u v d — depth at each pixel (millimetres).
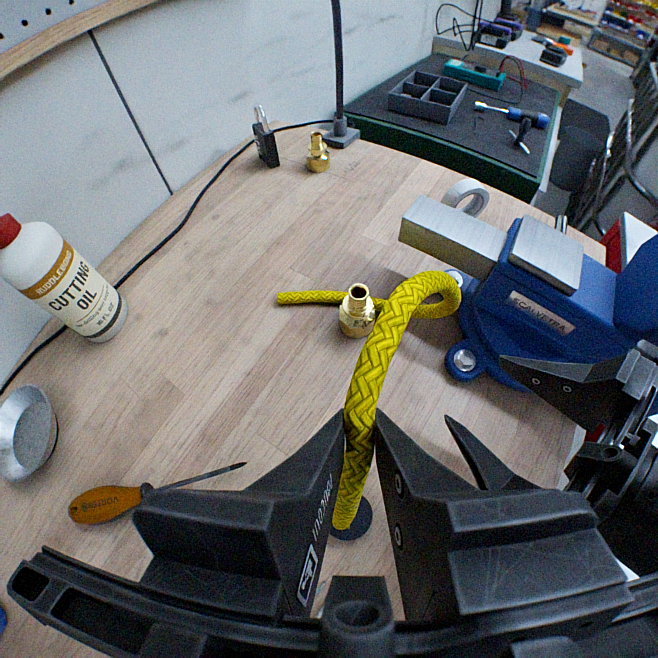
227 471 228
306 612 67
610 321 175
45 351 313
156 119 330
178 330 309
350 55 557
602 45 3726
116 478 243
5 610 176
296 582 59
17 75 170
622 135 874
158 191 400
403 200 370
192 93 348
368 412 106
